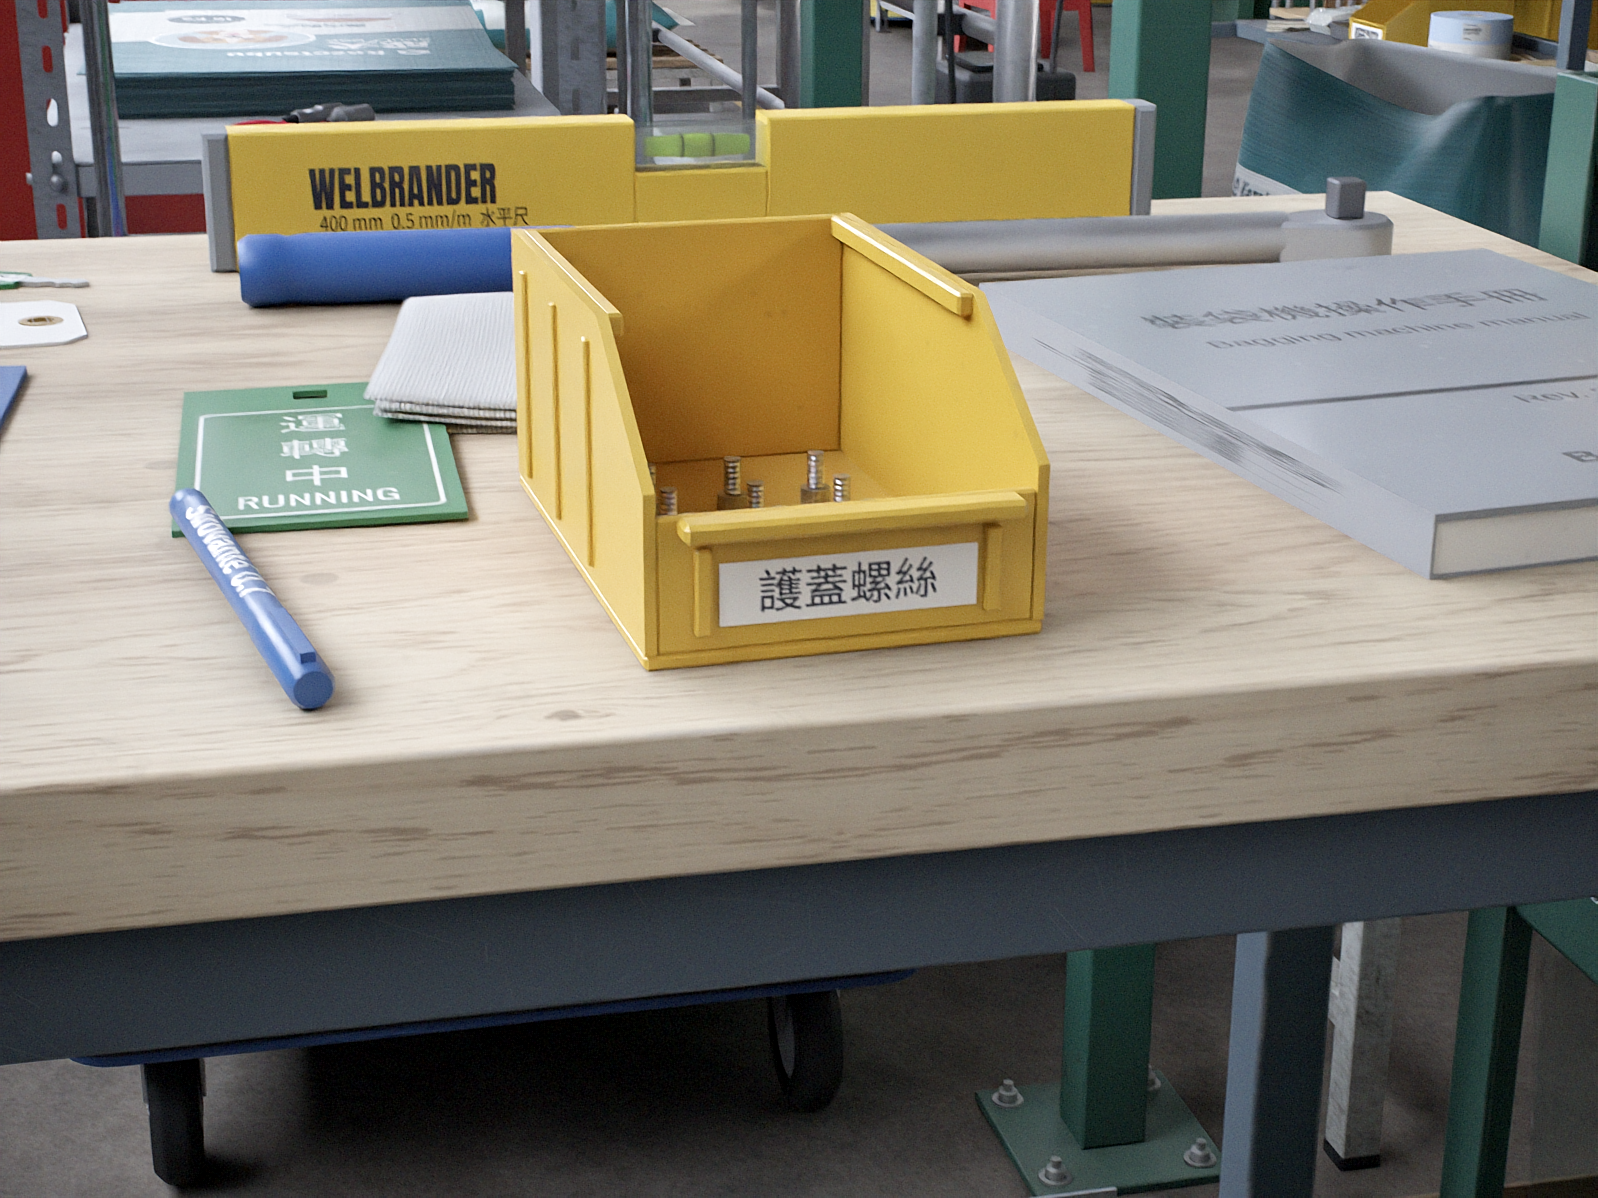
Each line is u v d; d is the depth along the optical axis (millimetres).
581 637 618
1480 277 938
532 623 627
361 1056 1990
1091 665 603
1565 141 1085
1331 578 665
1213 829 636
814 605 602
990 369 633
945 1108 1922
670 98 5487
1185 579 663
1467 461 705
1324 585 660
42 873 538
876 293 716
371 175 1017
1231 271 946
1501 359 818
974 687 588
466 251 958
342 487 725
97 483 738
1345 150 2390
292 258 946
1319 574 668
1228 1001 2086
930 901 624
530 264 692
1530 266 957
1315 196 1197
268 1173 1830
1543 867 663
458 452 772
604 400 613
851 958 624
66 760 543
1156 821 597
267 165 1006
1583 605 646
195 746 551
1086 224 1009
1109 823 595
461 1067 1974
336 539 690
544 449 696
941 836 585
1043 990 2101
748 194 1059
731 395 747
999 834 589
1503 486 683
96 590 648
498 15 6473
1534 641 621
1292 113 2436
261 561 672
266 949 587
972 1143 1875
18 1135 1877
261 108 2732
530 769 556
